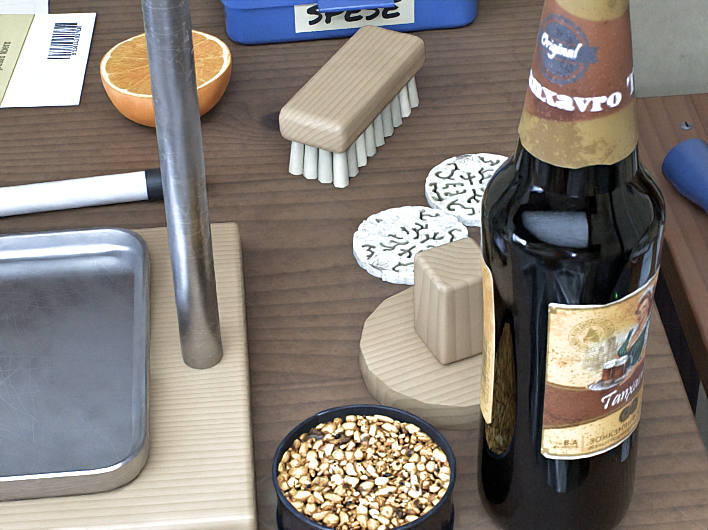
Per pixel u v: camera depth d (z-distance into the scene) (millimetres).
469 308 773
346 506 714
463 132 961
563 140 607
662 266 1095
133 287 818
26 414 752
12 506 715
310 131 903
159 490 720
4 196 902
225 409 756
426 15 1033
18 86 1003
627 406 681
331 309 847
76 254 837
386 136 958
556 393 664
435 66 1014
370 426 752
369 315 843
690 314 1032
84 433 743
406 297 828
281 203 914
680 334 1254
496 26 1047
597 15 581
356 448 741
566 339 645
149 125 958
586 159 609
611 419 678
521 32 1041
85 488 713
